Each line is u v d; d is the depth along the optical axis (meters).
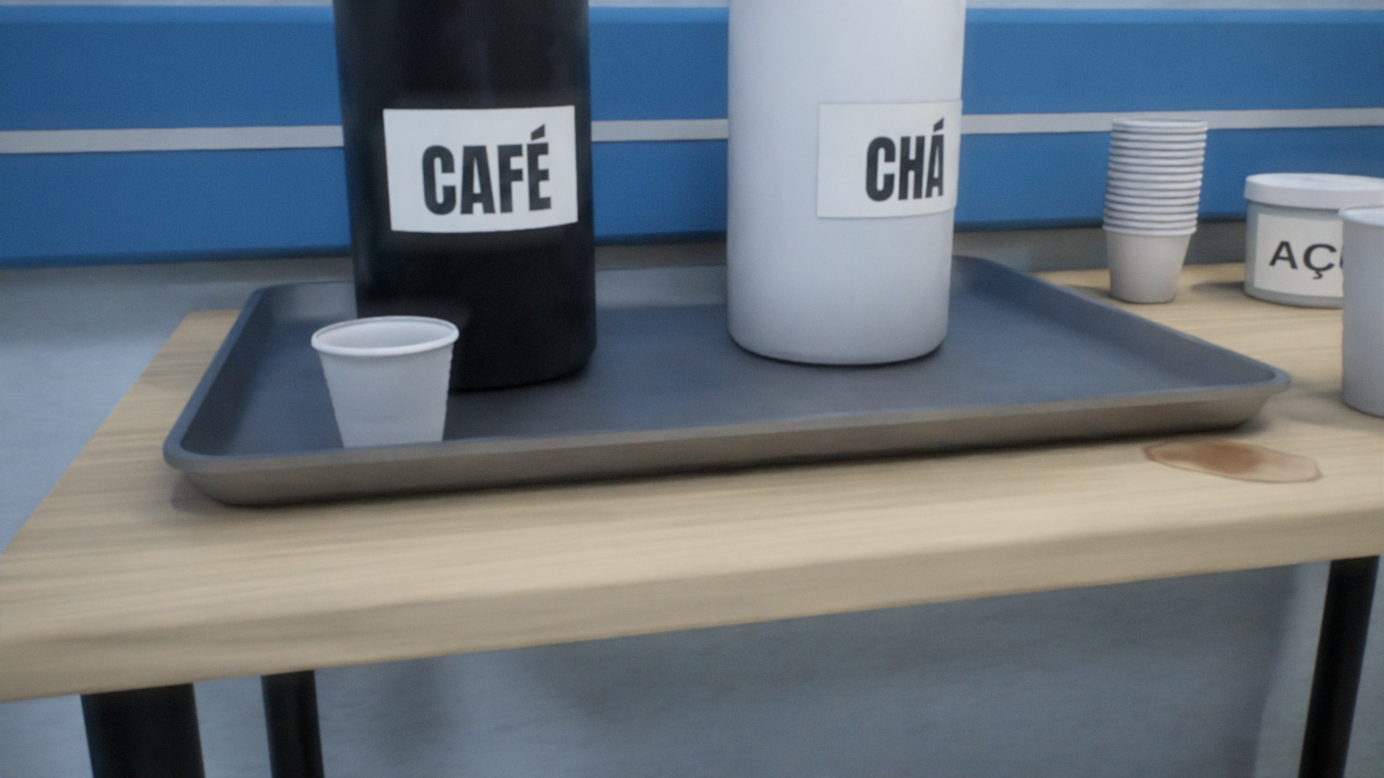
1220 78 0.797
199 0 0.683
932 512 0.406
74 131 0.655
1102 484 0.432
